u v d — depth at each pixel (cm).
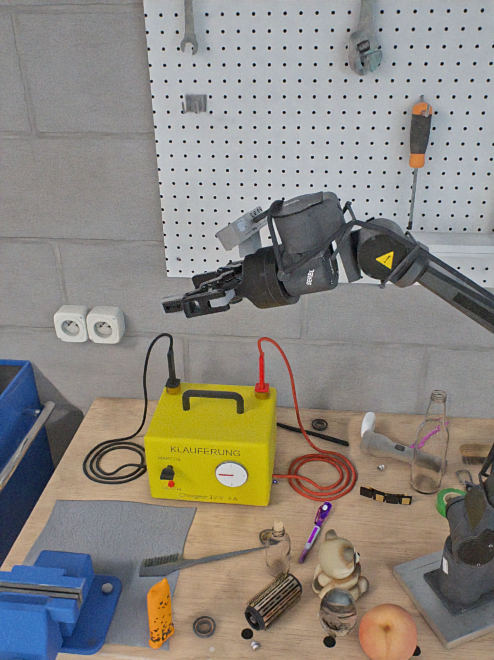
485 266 118.0
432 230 115.8
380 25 100.6
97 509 115.5
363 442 125.3
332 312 129.2
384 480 120.7
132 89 112.3
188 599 98.6
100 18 107.3
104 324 134.2
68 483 121.7
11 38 110.6
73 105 115.0
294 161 112.7
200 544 108.0
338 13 100.5
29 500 146.2
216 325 133.9
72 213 125.4
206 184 116.7
